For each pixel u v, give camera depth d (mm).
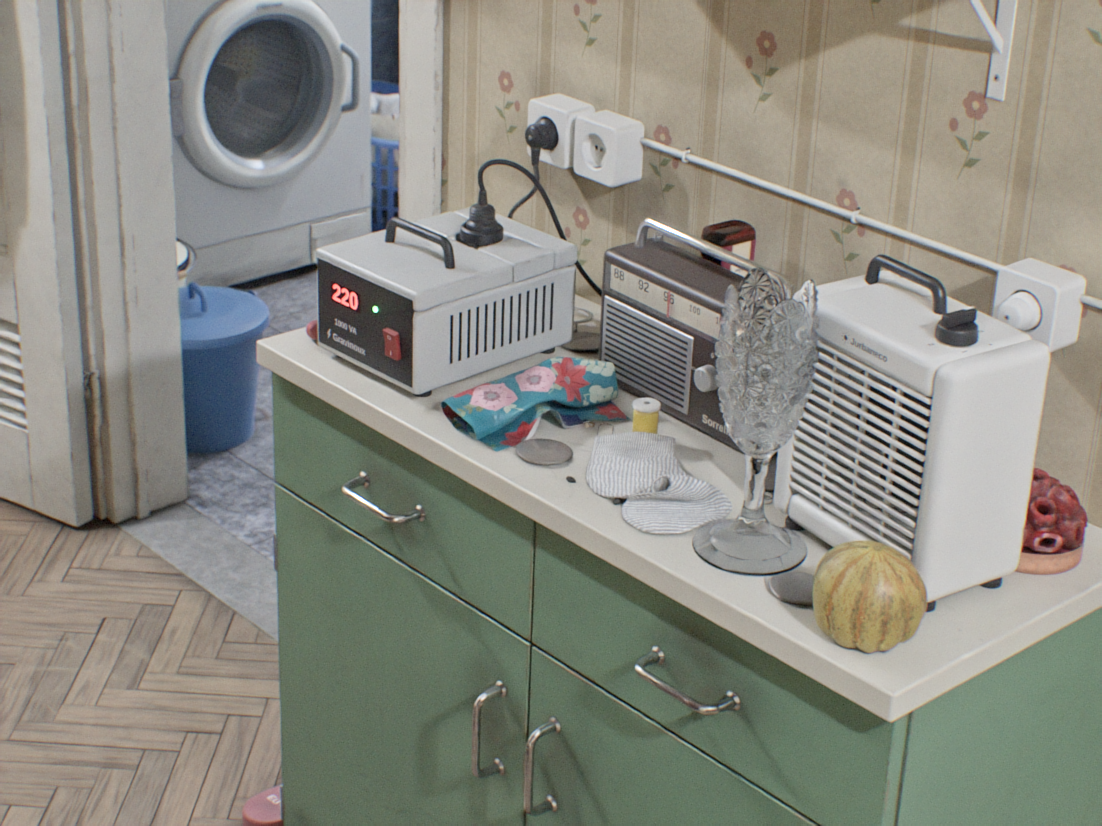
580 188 2325
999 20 1823
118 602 3248
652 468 1941
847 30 1964
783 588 1750
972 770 1756
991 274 1909
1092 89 1772
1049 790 1872
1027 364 1668
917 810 1714
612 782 1958
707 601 1757
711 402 2015
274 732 2931
